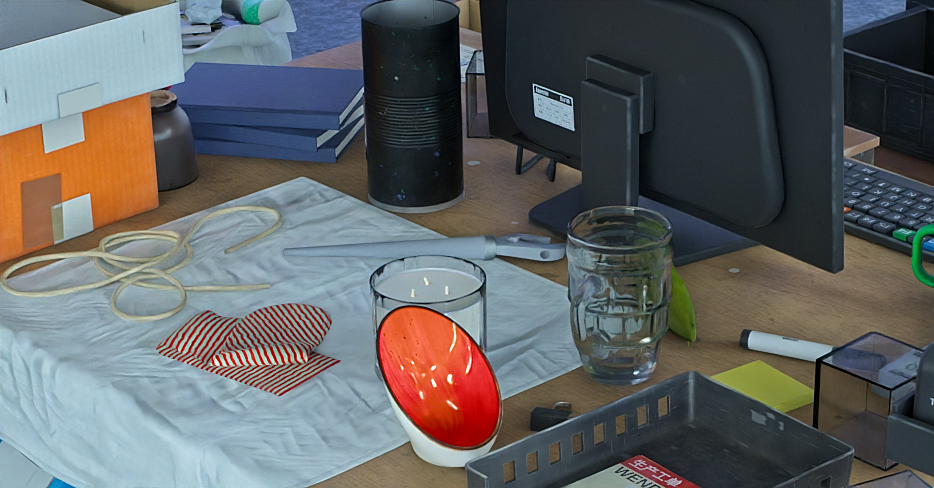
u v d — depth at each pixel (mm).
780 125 2178
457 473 1934
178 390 2069
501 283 2257
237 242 2352
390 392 1933
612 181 2305
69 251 2343
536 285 2252
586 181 2335
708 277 2266
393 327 1986
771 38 2139
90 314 2210
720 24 2151
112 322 2194
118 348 2145
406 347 1986
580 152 2383
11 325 2185
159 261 2288
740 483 1907
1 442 2414
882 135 4370
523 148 2568
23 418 2181
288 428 2005
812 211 2192
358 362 2113
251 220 2401
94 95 2283
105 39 2269
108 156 2365
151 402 2044
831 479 1852
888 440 1628
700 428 1989
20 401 2174
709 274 2272
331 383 2077
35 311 2218
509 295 2233
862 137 3556
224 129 2551
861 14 5725
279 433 1997
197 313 2207
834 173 2151
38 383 2135
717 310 2201
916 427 1606
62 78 2253
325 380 2082
